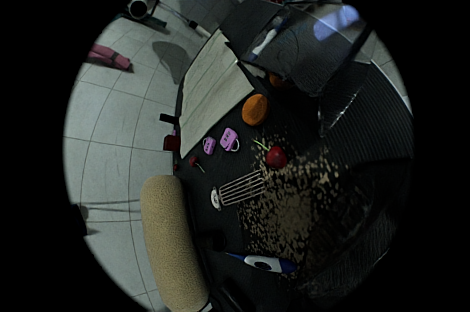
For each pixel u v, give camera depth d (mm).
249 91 162
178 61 774
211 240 147
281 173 121
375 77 53
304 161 105
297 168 110
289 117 122
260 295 100
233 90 191
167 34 758
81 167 175
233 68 182
